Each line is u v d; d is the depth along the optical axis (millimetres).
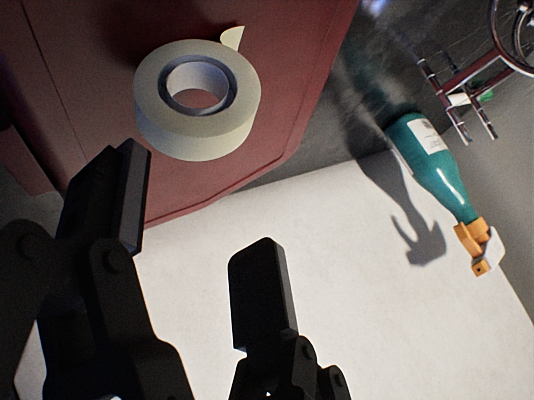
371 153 624
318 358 431
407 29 343
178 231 441
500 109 651
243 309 145
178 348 378
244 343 136
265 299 141
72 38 153
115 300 79
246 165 366
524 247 669
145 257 411
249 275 151
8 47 137
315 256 497
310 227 517
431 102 552
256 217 491
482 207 721
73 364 83
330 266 499
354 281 502
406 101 500
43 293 66
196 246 441
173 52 184
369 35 324
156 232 430
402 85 449
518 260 683
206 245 446
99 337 74
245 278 152
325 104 399
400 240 570
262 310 139
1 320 57
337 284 490
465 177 736
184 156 181
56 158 212
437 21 354
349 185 583
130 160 108
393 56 376
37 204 299
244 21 202
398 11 310
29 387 305
